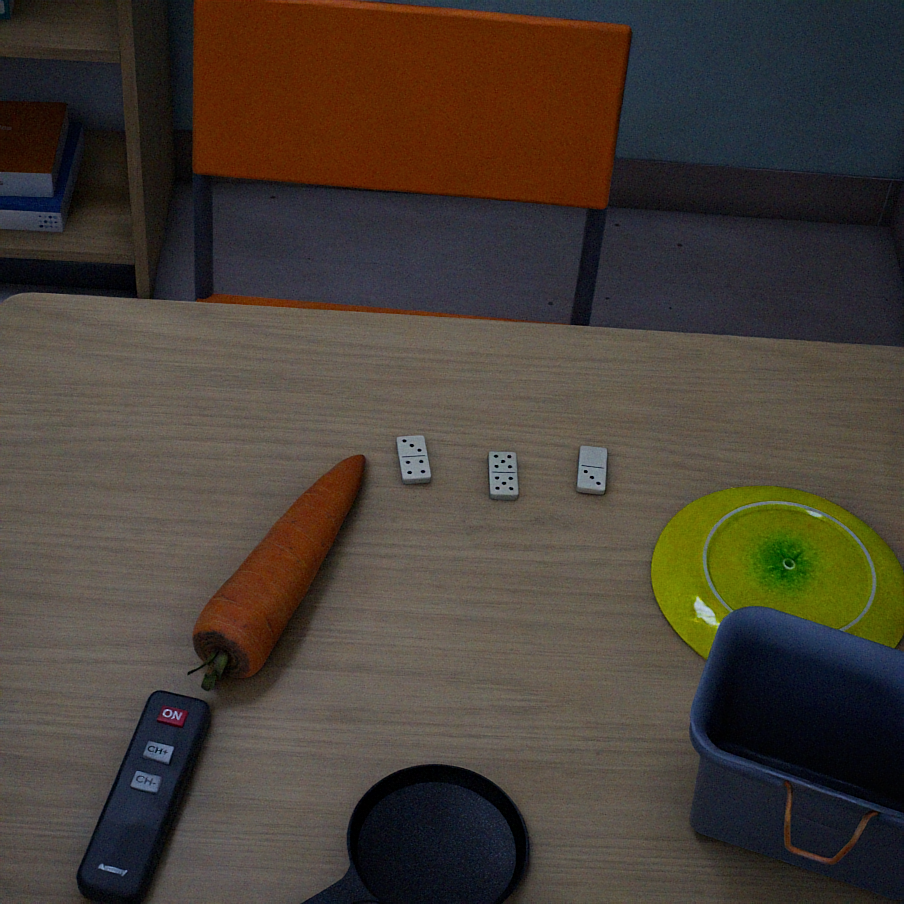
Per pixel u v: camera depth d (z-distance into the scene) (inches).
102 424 59.07
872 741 50.00
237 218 110.49
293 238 109.62
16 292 104.61
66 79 106.37
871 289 110.60
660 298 108.48
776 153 110.71
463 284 107.96
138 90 93.71
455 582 55.75
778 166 111.47
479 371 62.08
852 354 64.13
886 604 55.57
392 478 58.45
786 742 51.30
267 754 50.99
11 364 60.60
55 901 47.29
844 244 113.32
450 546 56.71
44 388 59.97
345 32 71.07
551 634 54.67
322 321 63.16
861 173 111.76
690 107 108.21
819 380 63.08
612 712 52.89
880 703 48.90
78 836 48.69
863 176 111.94
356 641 53.93
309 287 106.76
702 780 48.08
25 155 101.28
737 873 49.50
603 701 53.14
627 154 110.95
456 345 62.86
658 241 112.06
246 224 110.18
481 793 50.51
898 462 60.68
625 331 64.00
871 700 48.95
